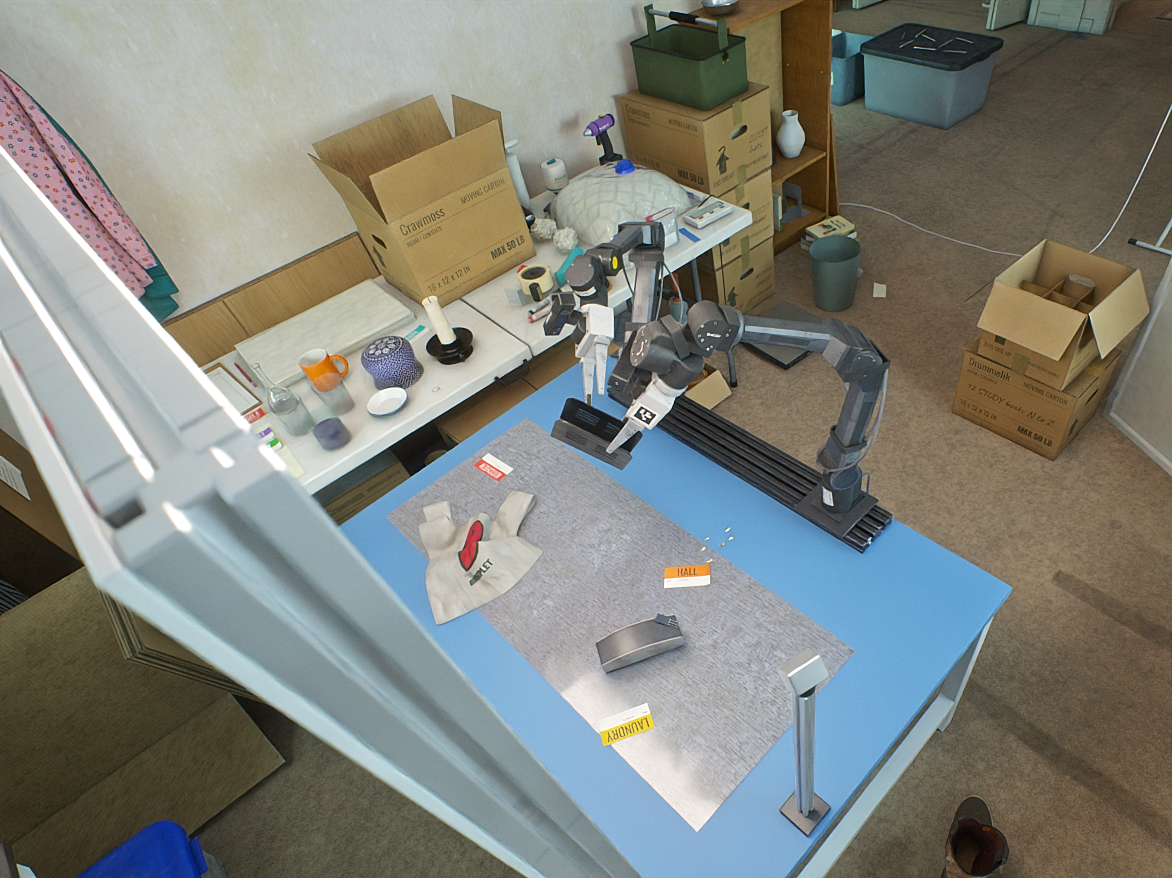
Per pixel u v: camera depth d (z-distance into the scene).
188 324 2.068
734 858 1.092
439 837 1.830
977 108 4.274
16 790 1.735
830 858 1.509
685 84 2.469
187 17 1.755
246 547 0.186
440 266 2.075
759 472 1.575
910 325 3.002
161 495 0.173
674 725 1.242
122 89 1.739
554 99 2.543
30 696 1.708
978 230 3.428
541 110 2.530
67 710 1.762
